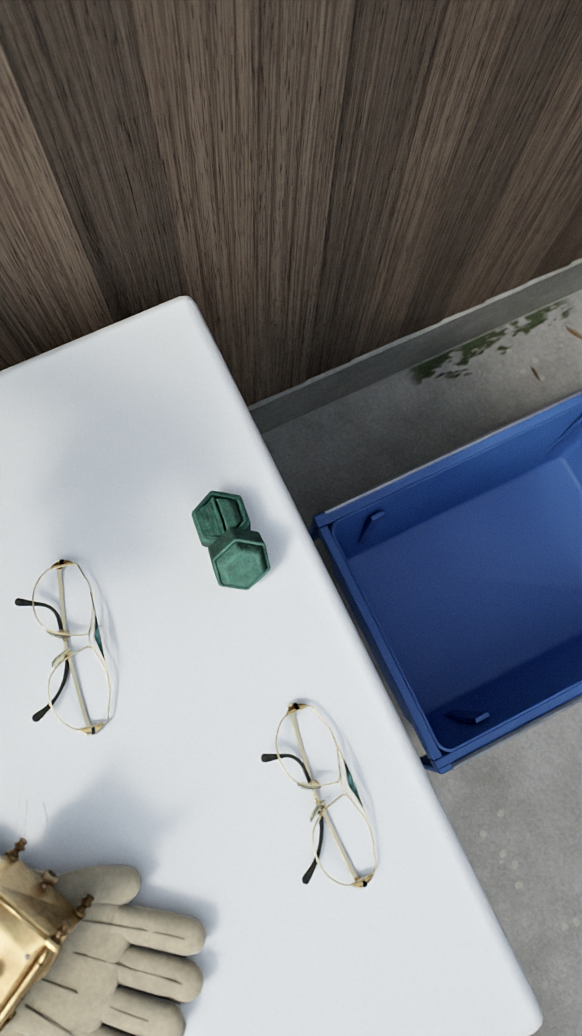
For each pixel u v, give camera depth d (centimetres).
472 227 107.2
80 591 63.5
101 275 78.0
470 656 135.0
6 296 74.1
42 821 58.7
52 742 60.3
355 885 57.0
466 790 129.6
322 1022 55.5
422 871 58.3
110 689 60.7
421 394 148.9
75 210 67.5
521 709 105.4
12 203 63.2
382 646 106.2
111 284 80.3
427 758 115.6
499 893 125.5
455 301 131.1
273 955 56.6
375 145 79.1
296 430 146.4
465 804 129.0
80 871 55.9
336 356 128.8
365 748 60.6
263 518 65.5
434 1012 55.8
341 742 60.7
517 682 123.1
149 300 86.4
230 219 79.4
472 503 142.6
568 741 132.1
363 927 57.2
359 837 58.9
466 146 87.4
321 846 58.1
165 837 58.6
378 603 137.2
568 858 127.1
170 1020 53.4
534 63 78.6
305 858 58.4
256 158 72.4
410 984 56.3
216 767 60.0
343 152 77.8
